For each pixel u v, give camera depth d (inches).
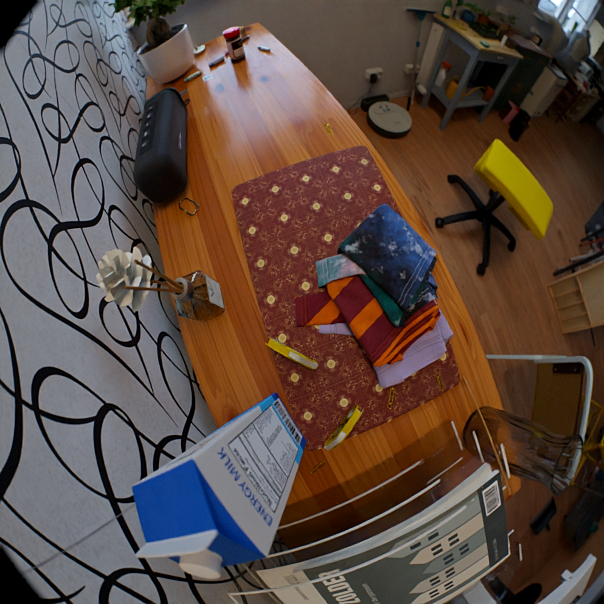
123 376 8.91
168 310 16.08
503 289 53.03
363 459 13.02
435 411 13.42
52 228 6.19
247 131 17.07
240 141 16.88
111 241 11.21
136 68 19.24
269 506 6.10
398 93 62.23
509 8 26.68
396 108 59.32
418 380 13.61
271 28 31.44
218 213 15.77
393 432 13.28
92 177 9.91
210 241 15.42
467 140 61.34
